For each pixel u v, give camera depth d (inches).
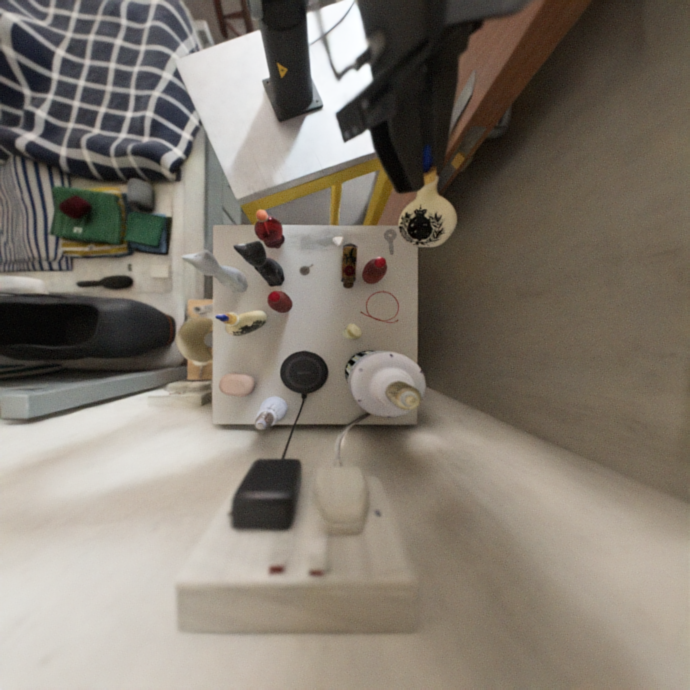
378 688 3.60
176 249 31.44
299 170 13.34
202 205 36.77
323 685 3.63
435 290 25.99
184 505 7.62
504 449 11.72
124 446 11.91
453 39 5.38
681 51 7.97
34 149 27.34
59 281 31.04
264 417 11.10
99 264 31.10
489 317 17.34
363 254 13.78
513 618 4.52
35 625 4.38
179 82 28.99
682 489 7.91
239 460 10.54
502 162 16.12
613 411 9.82
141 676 3.72
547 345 12.77
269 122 13.34
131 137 28.41
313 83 13.18
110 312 22.49
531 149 13.83
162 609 4.65
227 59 13.34
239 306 13.78
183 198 32.03
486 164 17.74
